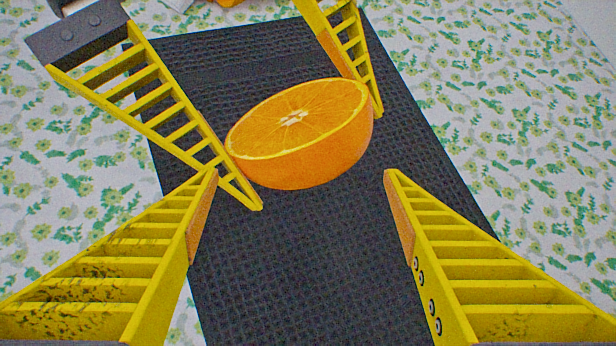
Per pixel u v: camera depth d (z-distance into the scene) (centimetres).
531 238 48.9
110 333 9.9
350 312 41.5
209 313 39.6
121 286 10.4
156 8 57.3
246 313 40.1
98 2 17.1
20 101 47.5
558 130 57.6
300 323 40.3
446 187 50.1
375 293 42.8
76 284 10.4
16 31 52.0
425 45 61.6
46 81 49.2
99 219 42.5
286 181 18.7
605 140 58.0
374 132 52.4
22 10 53.7
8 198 42.1
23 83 48.7
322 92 21.6
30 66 49.9
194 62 53.5
